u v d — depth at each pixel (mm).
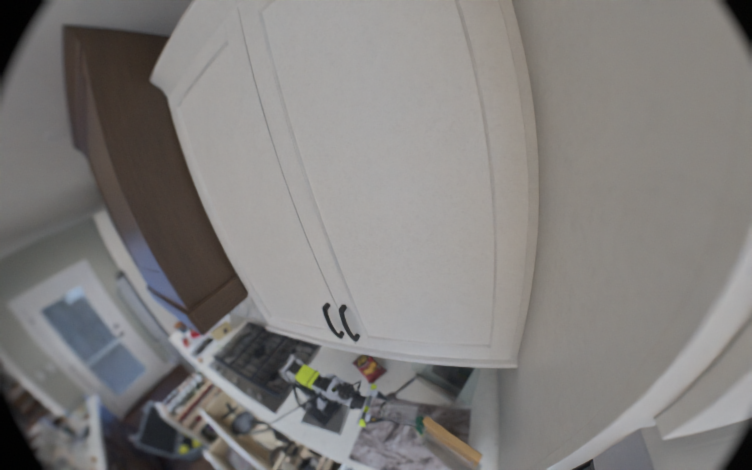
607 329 128
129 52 328
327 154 392
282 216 498
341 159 387
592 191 152
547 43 155
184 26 303
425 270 437
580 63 117
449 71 261
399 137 334
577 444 129
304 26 283
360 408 628
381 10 241
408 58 270
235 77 372
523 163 278
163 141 498
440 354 538
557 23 123
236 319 1759
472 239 372
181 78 412
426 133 317
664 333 67
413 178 359
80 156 656
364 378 1006
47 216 848
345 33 274
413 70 277
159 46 411
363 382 984
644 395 70
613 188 120
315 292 606
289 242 545
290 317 747
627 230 108
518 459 305
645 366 77
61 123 376
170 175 532
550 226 272
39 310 814
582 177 166
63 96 295
